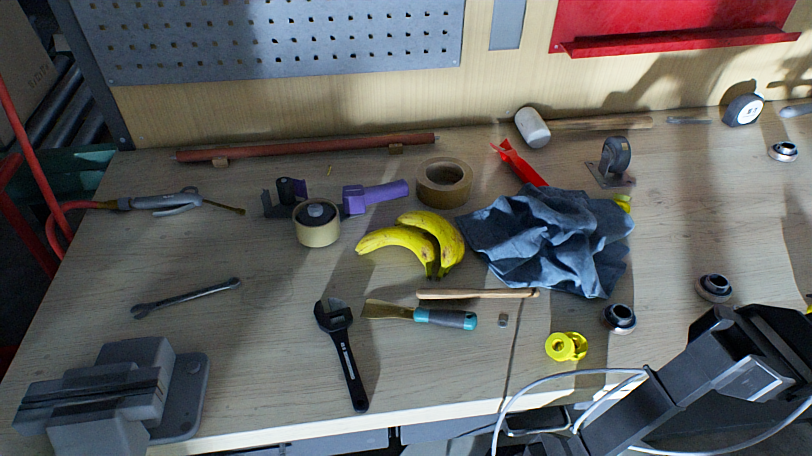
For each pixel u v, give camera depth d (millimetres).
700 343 562
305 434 712
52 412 577
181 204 1013
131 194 1051
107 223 987
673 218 996
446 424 815
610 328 799
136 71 1032
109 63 1015
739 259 917
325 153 1158
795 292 863
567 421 805
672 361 584
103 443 584
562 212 933
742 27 1162
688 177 1090
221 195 1049
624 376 748
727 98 1291
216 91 1097
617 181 1076
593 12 1089
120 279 884
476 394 726
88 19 958
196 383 724
